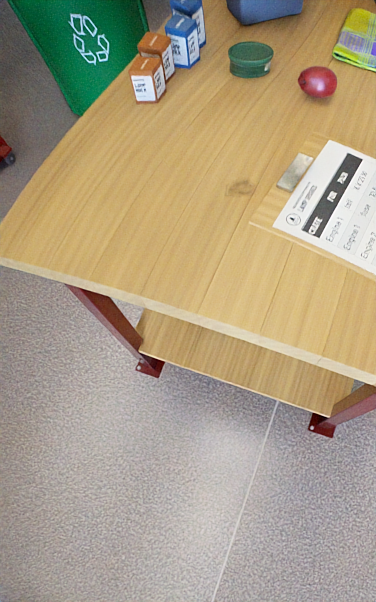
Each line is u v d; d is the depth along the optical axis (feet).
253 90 1.722
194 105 1.656
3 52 4.943
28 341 4.050
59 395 3.985
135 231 1.465
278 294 1.476
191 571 3.801
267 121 1.669
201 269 1.462
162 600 3.692
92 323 4.190
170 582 3.747
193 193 1.530
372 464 4.245
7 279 4.158
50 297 4.187
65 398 3.988
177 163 1.557
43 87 4.904
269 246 1.514
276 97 1.723
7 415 3.847
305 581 3.914
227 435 4.130
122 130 1.579
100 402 4.033
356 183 1.617
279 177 1.578
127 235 1.458
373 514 4.137
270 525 3.996
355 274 1.532
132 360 4.165
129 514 3.841
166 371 4.187
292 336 1.449
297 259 1.515
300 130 1.676
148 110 1.625
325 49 1.904
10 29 5.054
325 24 1.983
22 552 3.550
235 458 4.093
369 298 1.517
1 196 4.388
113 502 3.843
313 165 1.613
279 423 4.218
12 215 1.422
